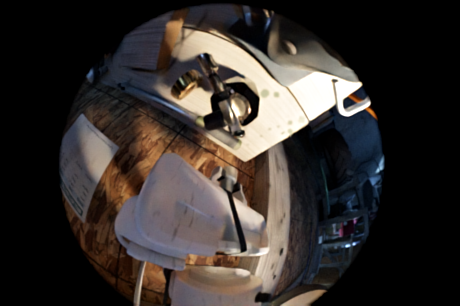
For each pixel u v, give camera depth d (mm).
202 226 67
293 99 118
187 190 72
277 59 54
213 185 99
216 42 70
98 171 92
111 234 73
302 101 112
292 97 116
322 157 889
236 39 54
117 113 146
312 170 1015
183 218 60
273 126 181
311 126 571
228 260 176
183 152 231
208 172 249
